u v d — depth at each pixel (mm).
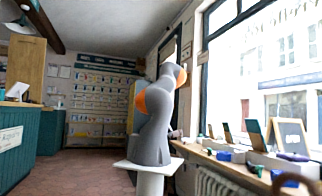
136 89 3391
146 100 1027
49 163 2896
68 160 3141
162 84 1176
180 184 2041
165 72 1281
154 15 2625
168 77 1222
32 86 2488
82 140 4284
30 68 2474
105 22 2914
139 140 1030
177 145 1680
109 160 3319
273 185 391
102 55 4568
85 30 3249
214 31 1838
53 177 2326
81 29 3216
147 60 4254
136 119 3348
